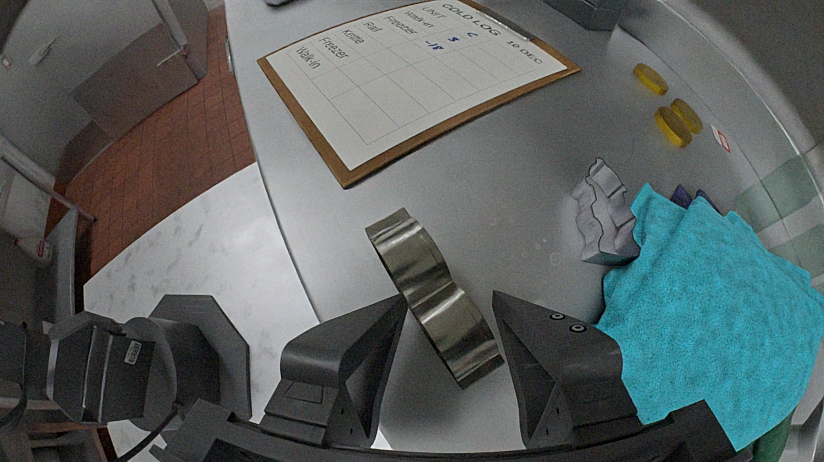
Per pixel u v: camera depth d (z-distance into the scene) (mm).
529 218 188
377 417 97
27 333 60
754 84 202
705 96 295
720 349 102
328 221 180
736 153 265
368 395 96
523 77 244
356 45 252
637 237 183
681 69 312
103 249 1029
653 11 291
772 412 62
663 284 131
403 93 223
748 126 239
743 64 203
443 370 149
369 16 283
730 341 99
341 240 176
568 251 180
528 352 105
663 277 132
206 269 302
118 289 275
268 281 303
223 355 257
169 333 204
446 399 143
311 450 51
